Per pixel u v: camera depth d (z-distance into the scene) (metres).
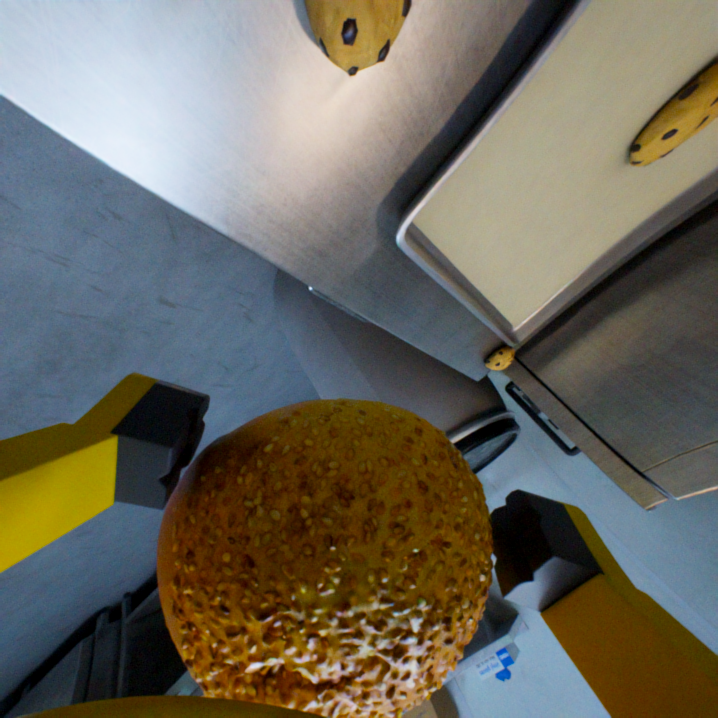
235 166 0.229
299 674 0.068
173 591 0.071
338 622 0.064
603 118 0.358
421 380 0.991
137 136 0.199
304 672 0.067
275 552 0.062
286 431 0.072
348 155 0.259
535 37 0.275
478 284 0.463
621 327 0.679
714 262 0.643
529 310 0.601
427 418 0.951
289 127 0.228
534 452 2.218
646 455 0.629
